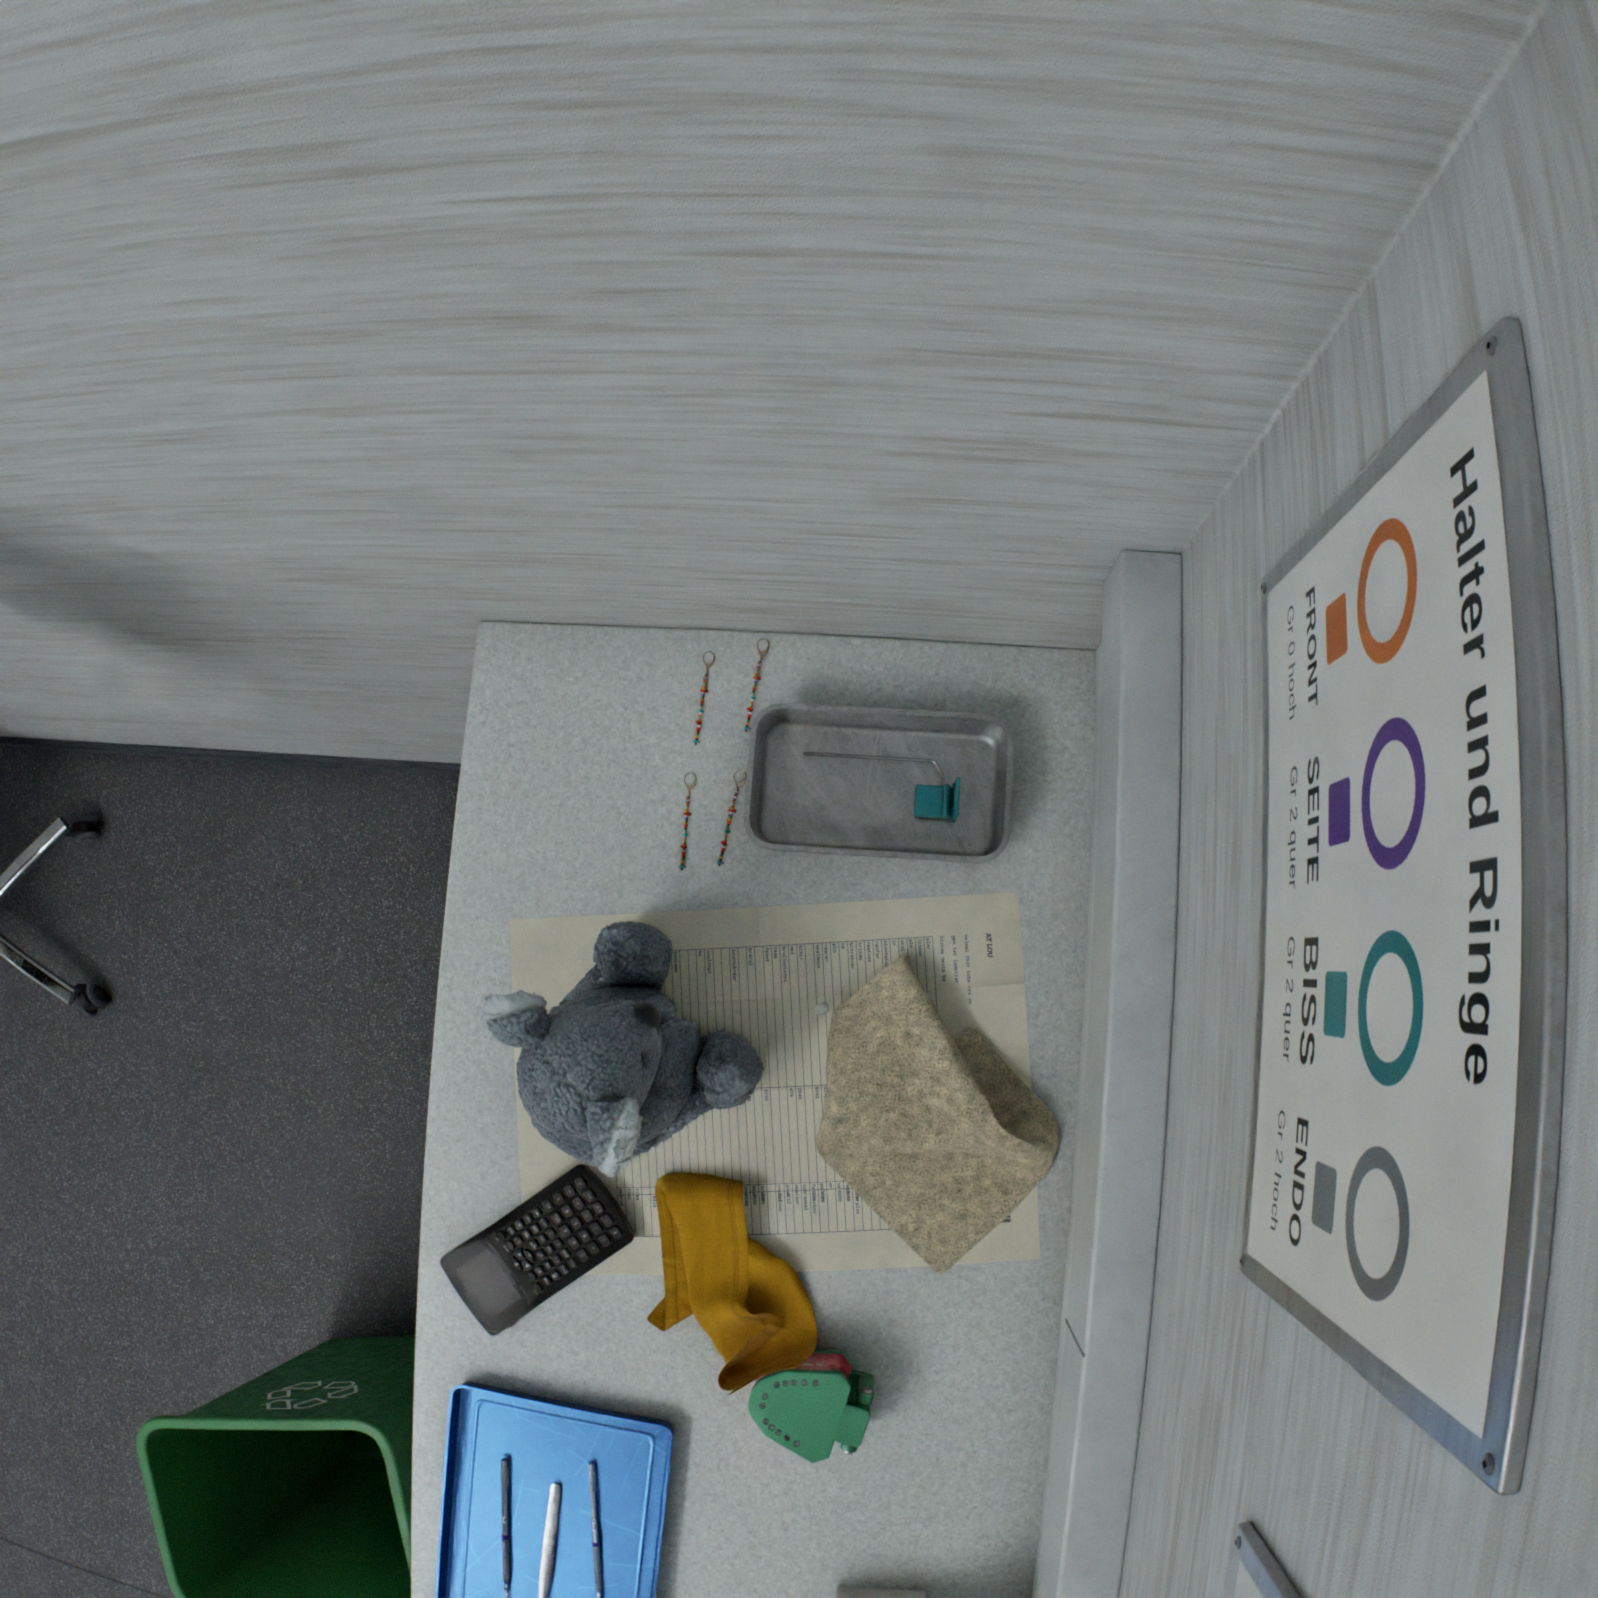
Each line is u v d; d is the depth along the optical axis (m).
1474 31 0.259
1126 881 0.659
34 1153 1.809
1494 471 0.283
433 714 1.401
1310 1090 0.400
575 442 0.595
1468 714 0.298
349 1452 1.692
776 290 0.440
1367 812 0.369
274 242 0.408
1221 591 0.596
